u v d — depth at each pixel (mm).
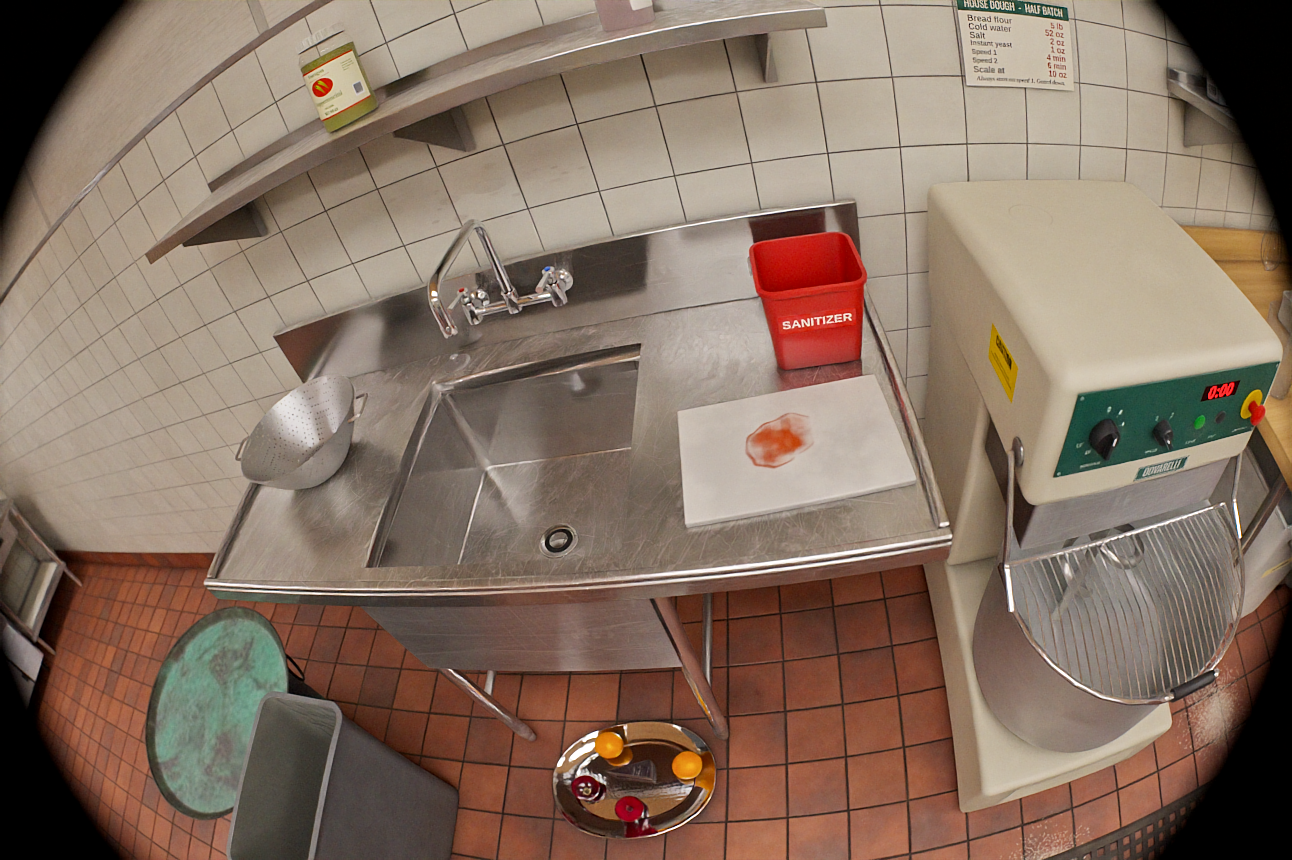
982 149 1027
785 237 1126
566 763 1564
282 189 1176
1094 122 909
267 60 938
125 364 1584
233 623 1616
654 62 991
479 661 1182
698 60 982
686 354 1242
